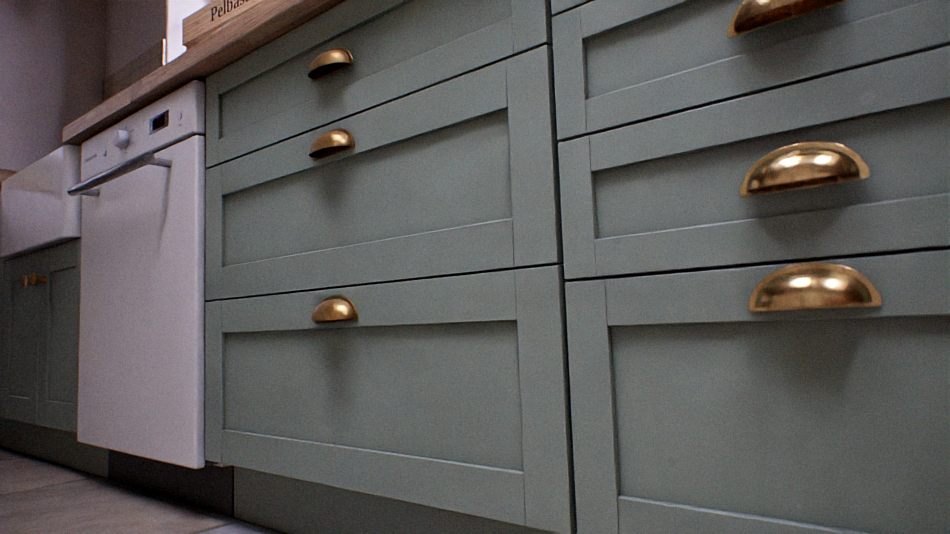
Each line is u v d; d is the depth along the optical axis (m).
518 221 0.754
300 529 1.093
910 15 0.515
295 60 1.079
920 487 0.502
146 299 1.347
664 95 0.646
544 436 0.717
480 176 0.805
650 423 0.647
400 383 0.880
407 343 0.875
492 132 0.796
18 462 1.889
